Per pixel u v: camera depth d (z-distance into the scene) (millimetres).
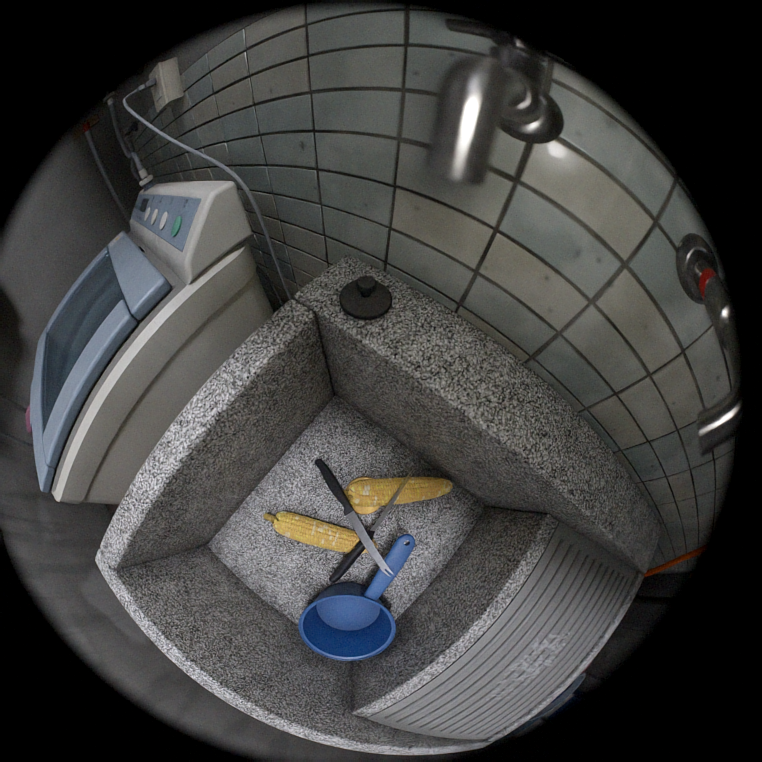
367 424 443
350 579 335
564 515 186
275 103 115
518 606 162
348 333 228
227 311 319
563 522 199
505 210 124
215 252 237
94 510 687
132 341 209
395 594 321
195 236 200
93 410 180
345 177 183
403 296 239
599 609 95
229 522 369
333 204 225
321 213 250
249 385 212
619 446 167
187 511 227
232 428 227
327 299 237
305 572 339
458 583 264
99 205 340
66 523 400
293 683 134
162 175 354
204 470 220
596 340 136
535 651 104
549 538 198
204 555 312
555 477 166
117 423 224
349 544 329
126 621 299
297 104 113
